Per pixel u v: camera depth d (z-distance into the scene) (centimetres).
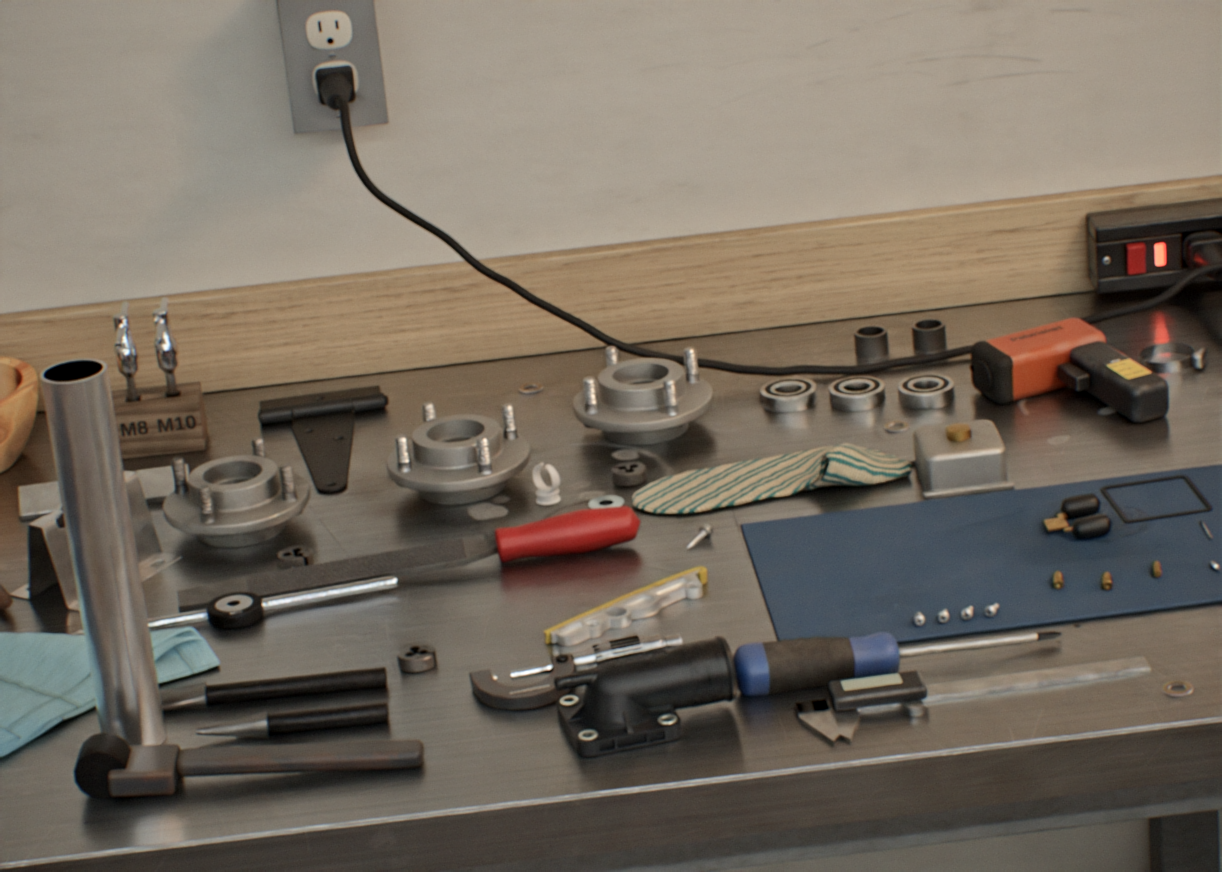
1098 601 217.8
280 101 261.2
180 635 223.6
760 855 210.5
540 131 263.8
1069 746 202.2
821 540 230.4
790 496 238.4
